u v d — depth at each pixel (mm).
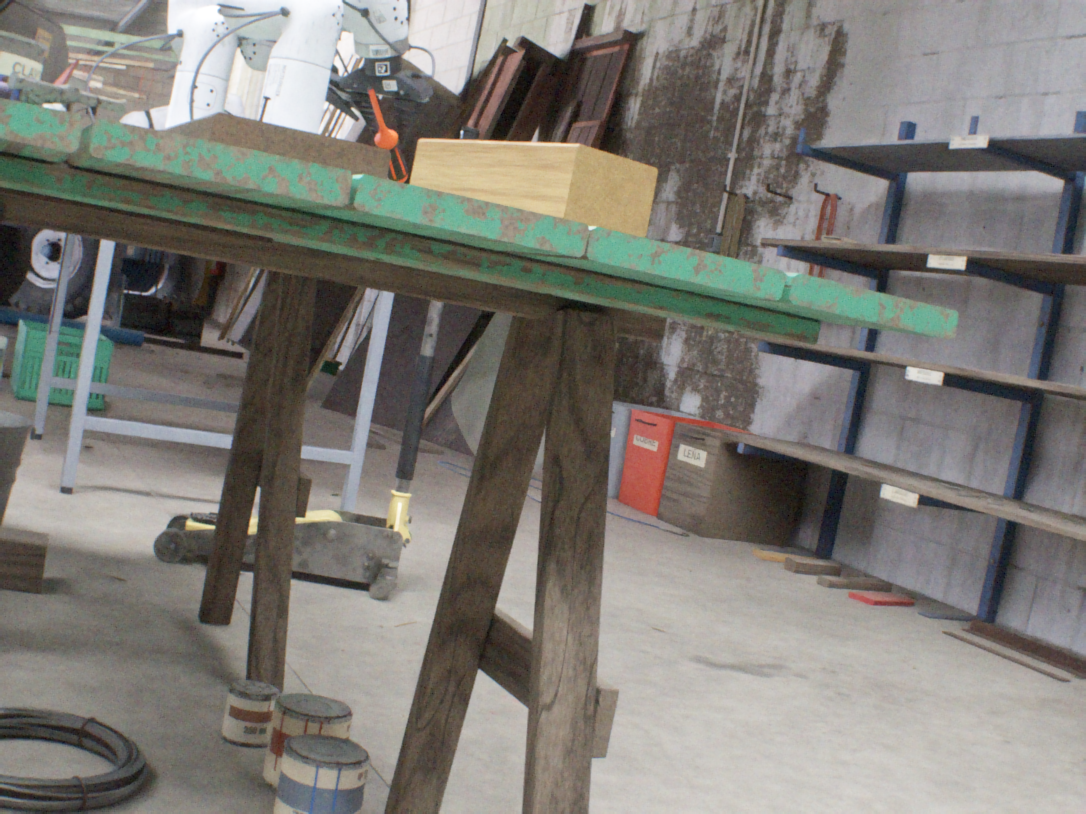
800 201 5693
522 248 896
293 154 838
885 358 4294
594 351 1310
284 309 2271
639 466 5626
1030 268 3986
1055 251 4297
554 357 1306
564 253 865
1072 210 4268
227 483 2476
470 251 987
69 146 725
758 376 5787
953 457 4657
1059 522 3661
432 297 1265
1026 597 4257
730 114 6287
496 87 7997
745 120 6163
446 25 10035
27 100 786
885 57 5303
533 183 1281
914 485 4087
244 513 2510
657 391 6519
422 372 3154
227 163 764
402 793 1544
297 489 2254
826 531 5151
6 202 1086
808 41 5796
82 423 3544
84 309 10016
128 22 15910
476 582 1478
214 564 2523
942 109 4955
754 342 5850
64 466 3540
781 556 4859
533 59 7930
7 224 8358
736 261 925
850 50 5515
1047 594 4179
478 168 1346
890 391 5008
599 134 7238
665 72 6904
